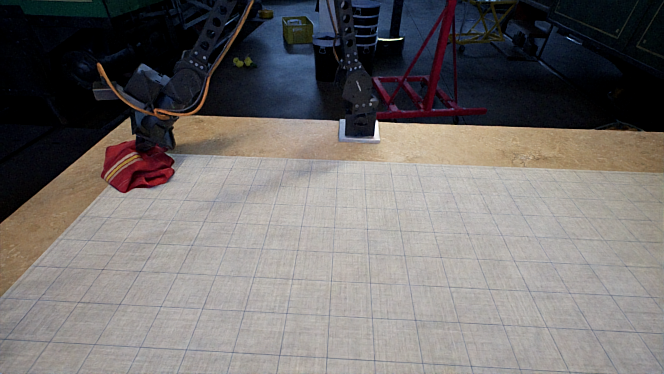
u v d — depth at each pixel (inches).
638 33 82.84
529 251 23.01
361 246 23.15
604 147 34.65
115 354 17.04
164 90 26.26
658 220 25.73
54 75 101.41
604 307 19.61
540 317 19.04
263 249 22.80
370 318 18.83
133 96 26.54
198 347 17.39
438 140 35.32
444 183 29.15
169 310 19.05
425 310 19.29
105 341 17.57
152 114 26.03
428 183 29.12
